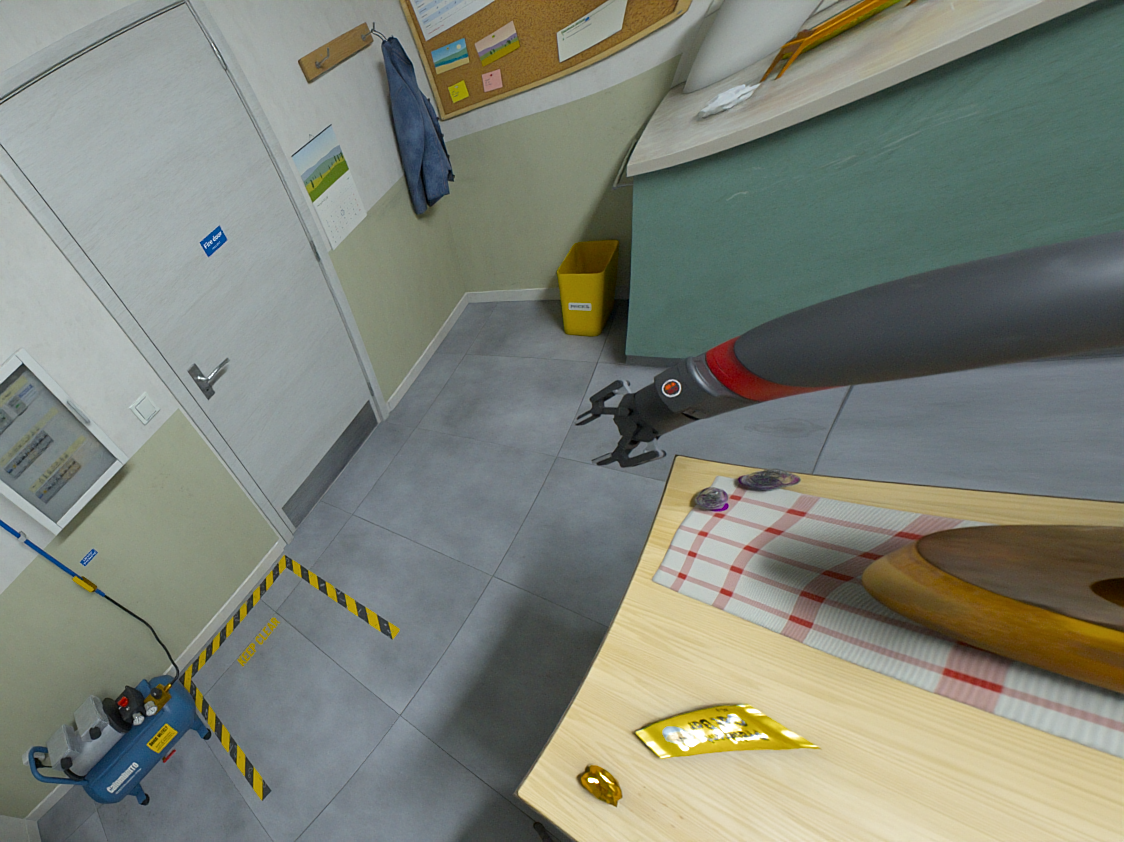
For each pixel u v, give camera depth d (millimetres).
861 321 248
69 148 942
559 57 1002
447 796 831
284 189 1290
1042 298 222
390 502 1582
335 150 1352
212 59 1046
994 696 290
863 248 684
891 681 302
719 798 300
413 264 1747
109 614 1383
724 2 756
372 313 1675
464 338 1927
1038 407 691
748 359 290
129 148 1013
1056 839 264
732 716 313
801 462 754
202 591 1585
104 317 1105
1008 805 271
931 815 273
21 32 803
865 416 755
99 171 993
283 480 1655
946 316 233
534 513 1174
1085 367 708
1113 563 267
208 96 1074
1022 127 590
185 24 978
